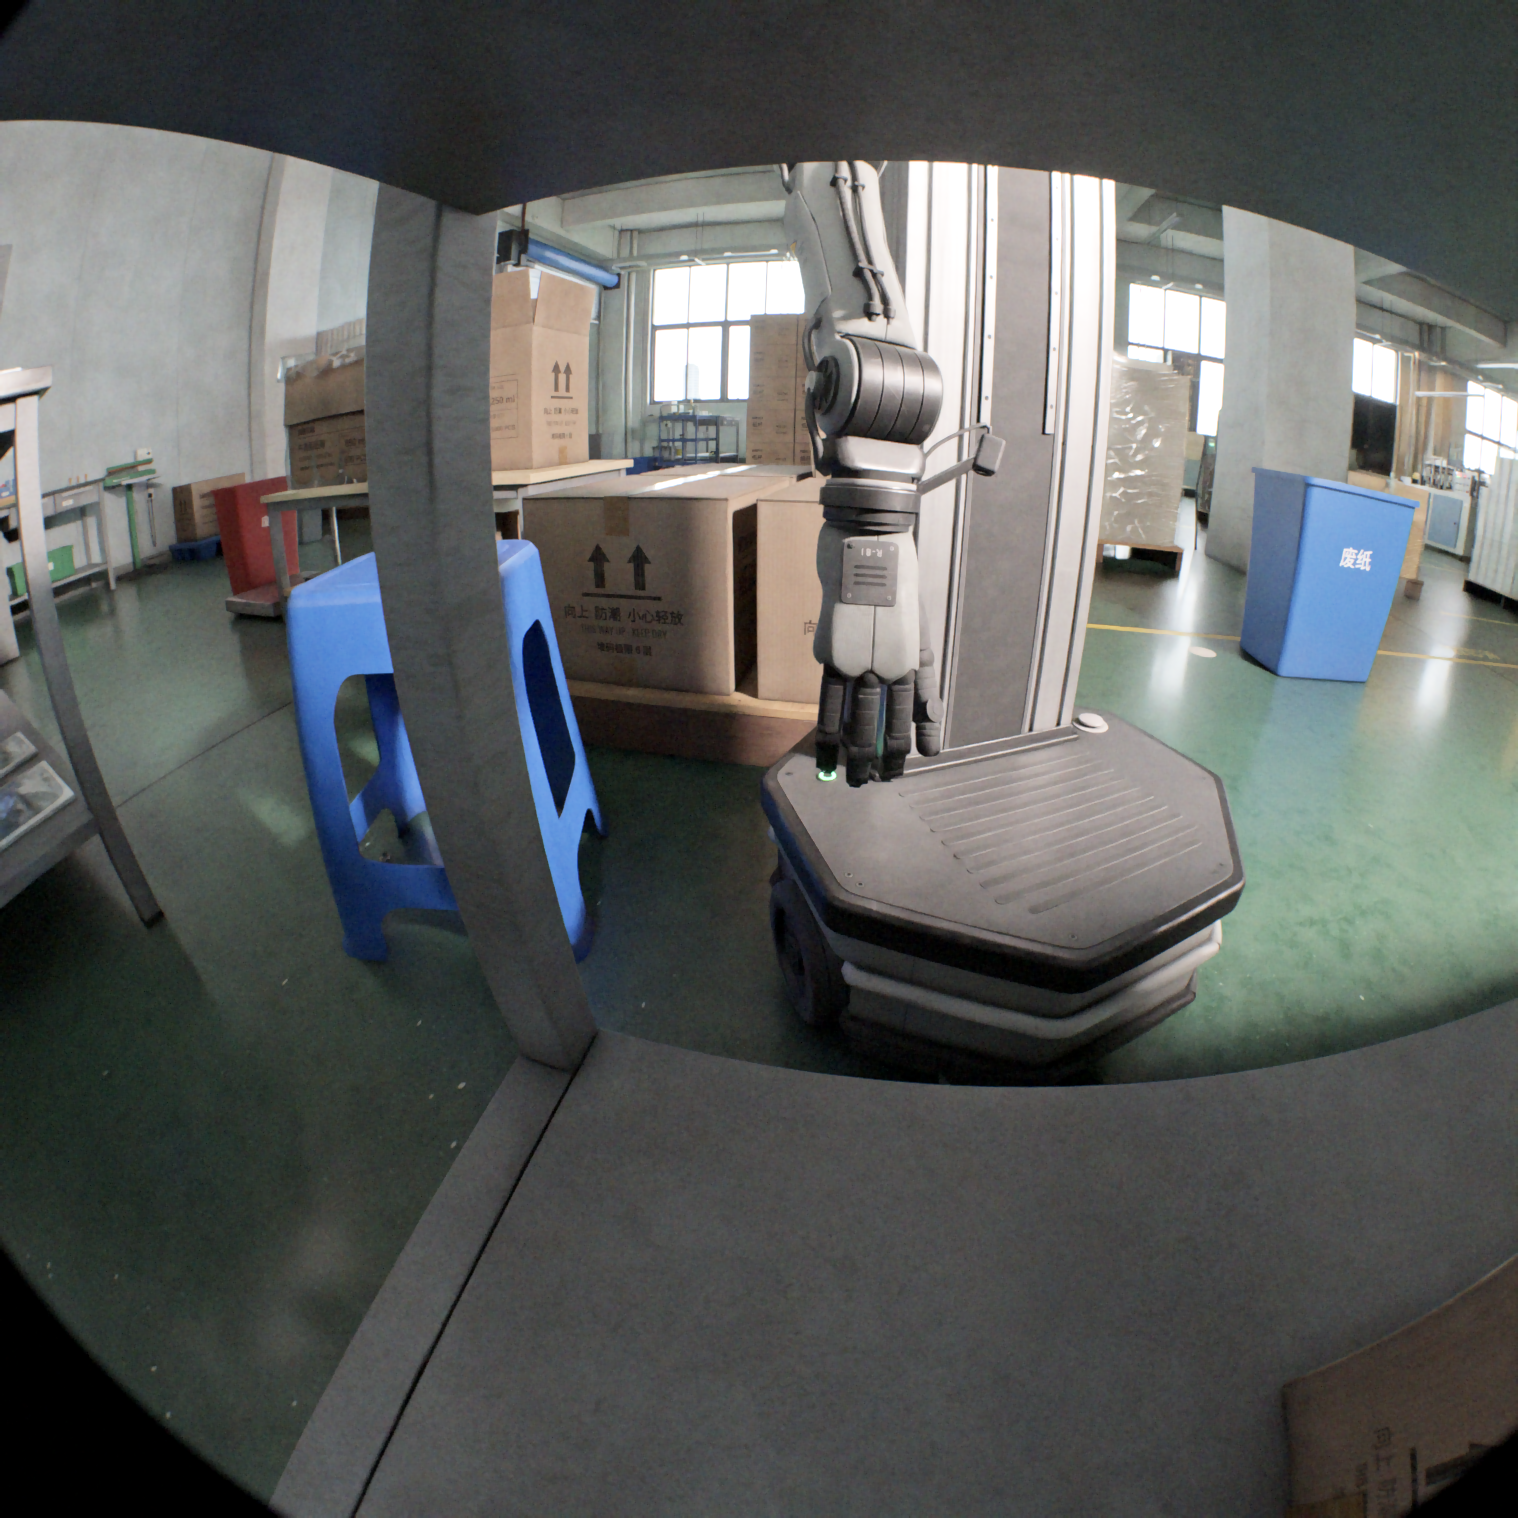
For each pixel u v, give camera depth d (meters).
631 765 1.143
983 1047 0.482
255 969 0.514
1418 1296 0.095
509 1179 0.225
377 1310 0.121
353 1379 0.074
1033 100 0.118
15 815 0.315
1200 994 0.628
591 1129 0.268
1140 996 0.460
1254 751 1.235
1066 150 0.144
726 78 0.115
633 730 1.180
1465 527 6.227
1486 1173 0.142
